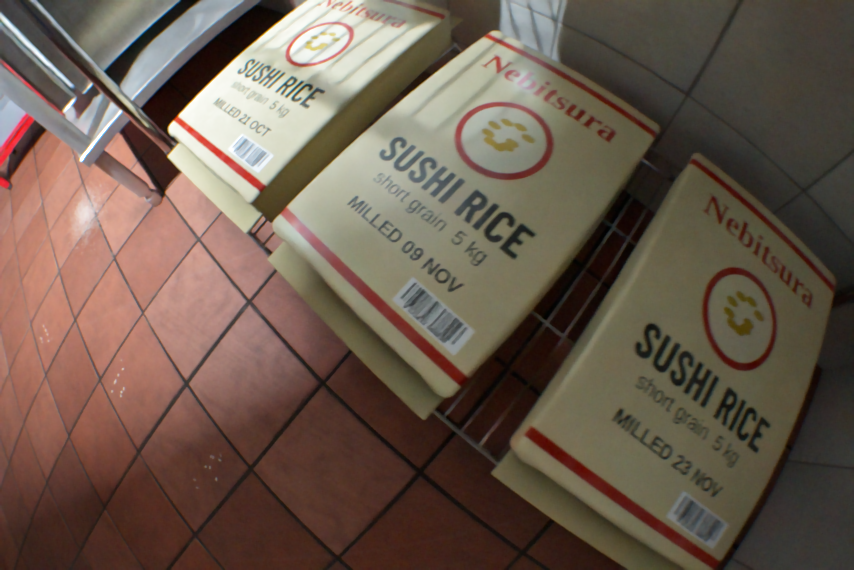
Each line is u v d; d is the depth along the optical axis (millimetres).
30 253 752
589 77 467
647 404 285
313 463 525
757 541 369
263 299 615
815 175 288
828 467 325
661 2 295
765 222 320
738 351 286
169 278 651
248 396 566
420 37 446
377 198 369
